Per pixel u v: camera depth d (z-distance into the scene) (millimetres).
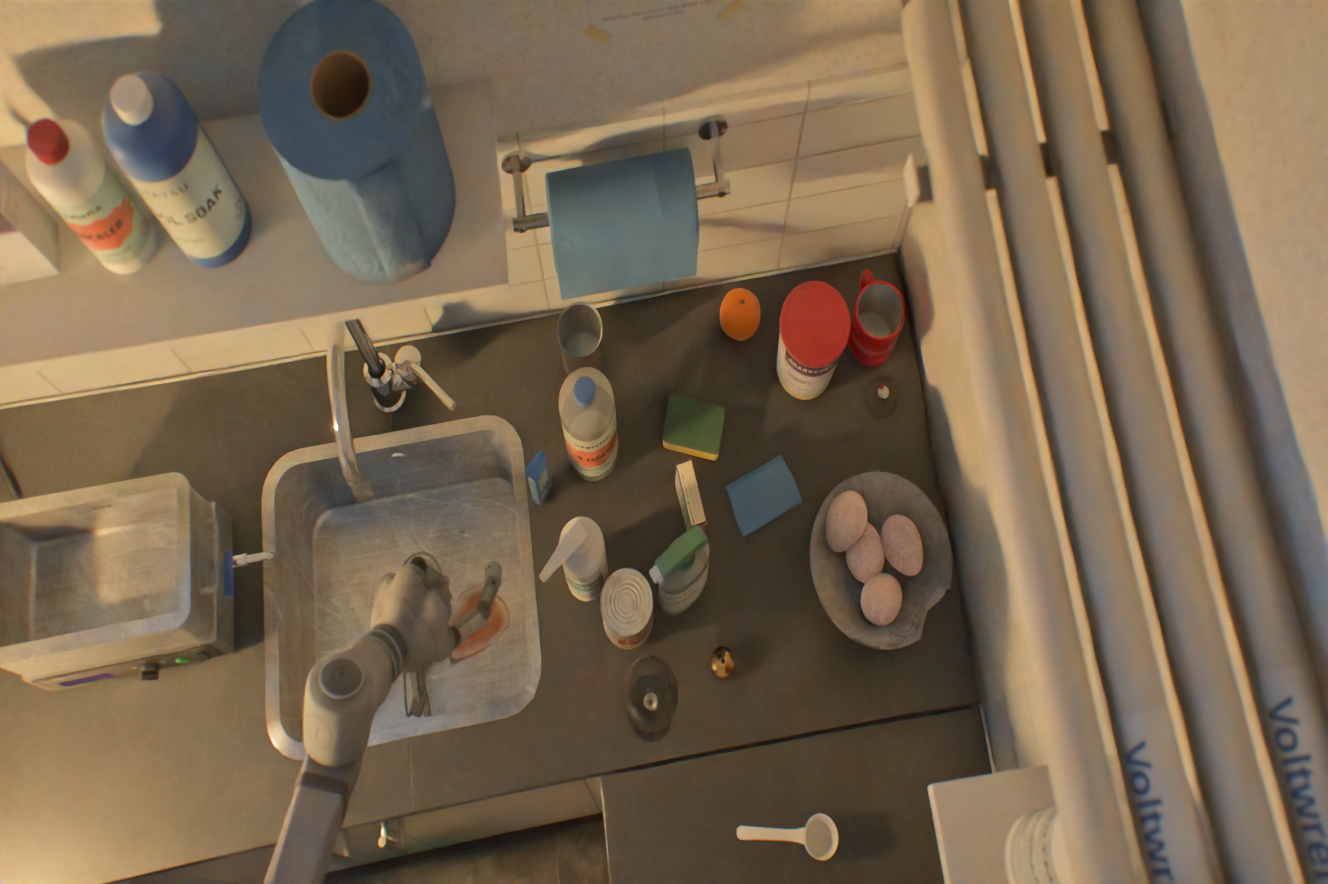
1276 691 936
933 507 1812
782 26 1466
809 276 1988
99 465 1914
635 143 1604
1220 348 1009
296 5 1300
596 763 1784
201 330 1366
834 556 1835
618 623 1751
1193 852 901
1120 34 1082
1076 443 984
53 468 1914
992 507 1681
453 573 2042
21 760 1799
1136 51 1077
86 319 1371
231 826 1769
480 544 2055
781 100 1580
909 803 1766
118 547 1778
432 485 2069
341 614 2026
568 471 1904
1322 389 910
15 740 1806
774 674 1816
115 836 1769
